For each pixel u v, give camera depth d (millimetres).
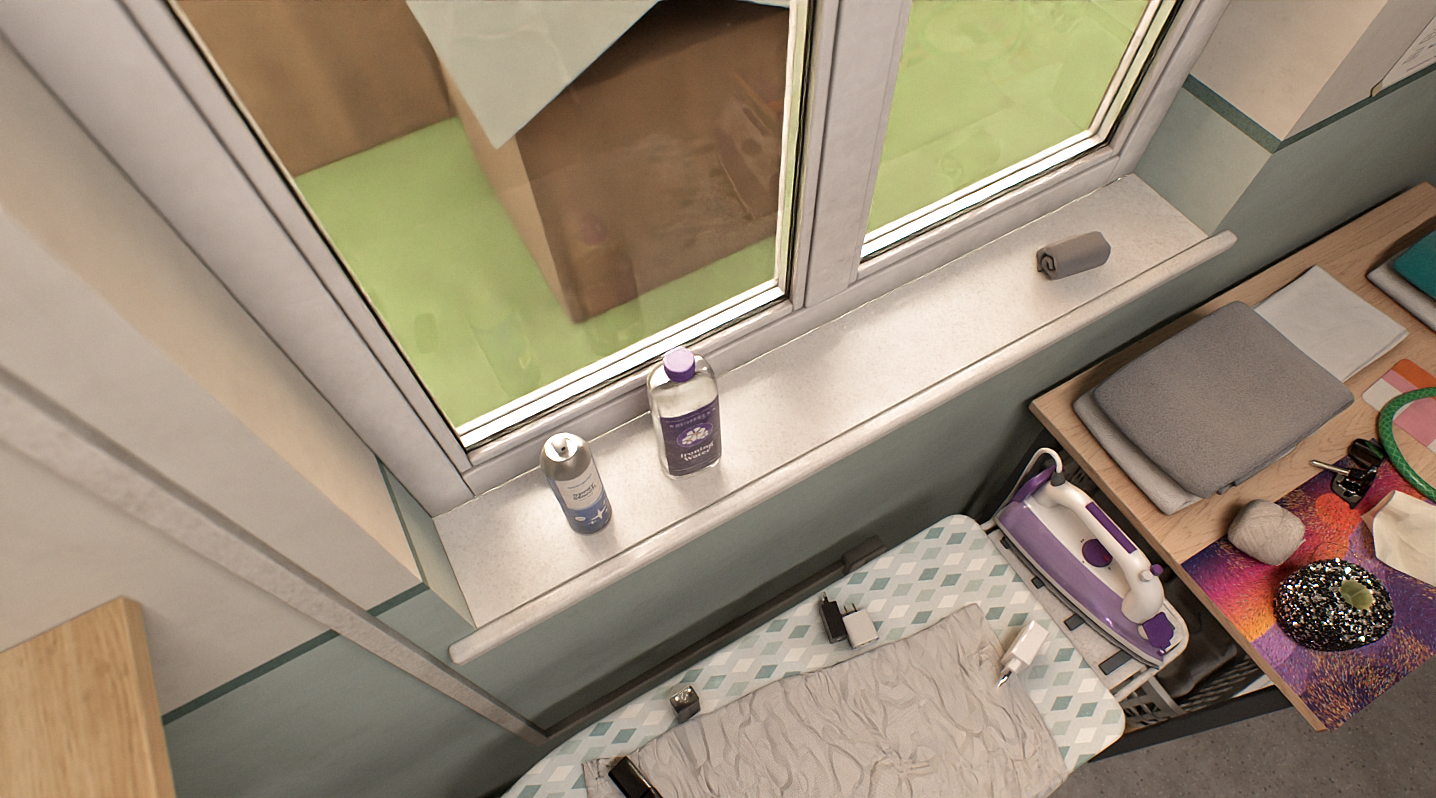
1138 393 1191
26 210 351
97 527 497
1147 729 1522
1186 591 1845
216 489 525
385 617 789
